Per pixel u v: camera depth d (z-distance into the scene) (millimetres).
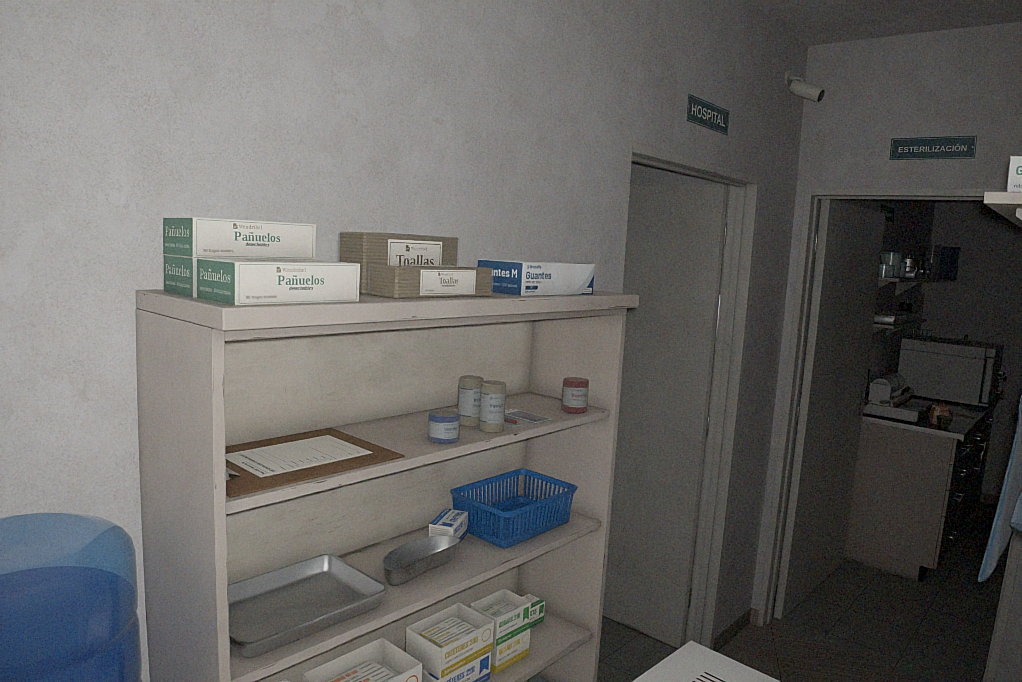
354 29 1333
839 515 3896
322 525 1405
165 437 1038
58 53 970
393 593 1298
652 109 2146
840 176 2977
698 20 2290
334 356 1376
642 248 3114
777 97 2839
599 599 1725
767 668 2994
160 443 1054
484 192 1653
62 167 996
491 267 1417
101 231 1049
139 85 1060
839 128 2964
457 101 1553
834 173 2993
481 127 1618
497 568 1432
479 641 1488
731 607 3183
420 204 1513
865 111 2887
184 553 1021
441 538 1475
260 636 1123
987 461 5234
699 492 3038
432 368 1576
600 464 1698
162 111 1092
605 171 2003
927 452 3811
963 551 4315
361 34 1346
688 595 3102
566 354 1748
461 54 1543
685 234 2971
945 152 2692
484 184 1649
